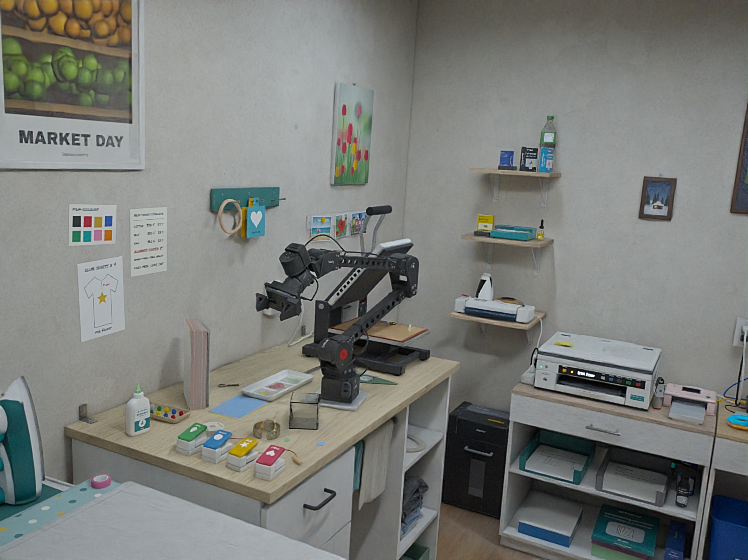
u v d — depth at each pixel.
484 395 3.474
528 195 3.232
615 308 3.124
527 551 2.988
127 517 1.473
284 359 2.493
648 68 2.927
